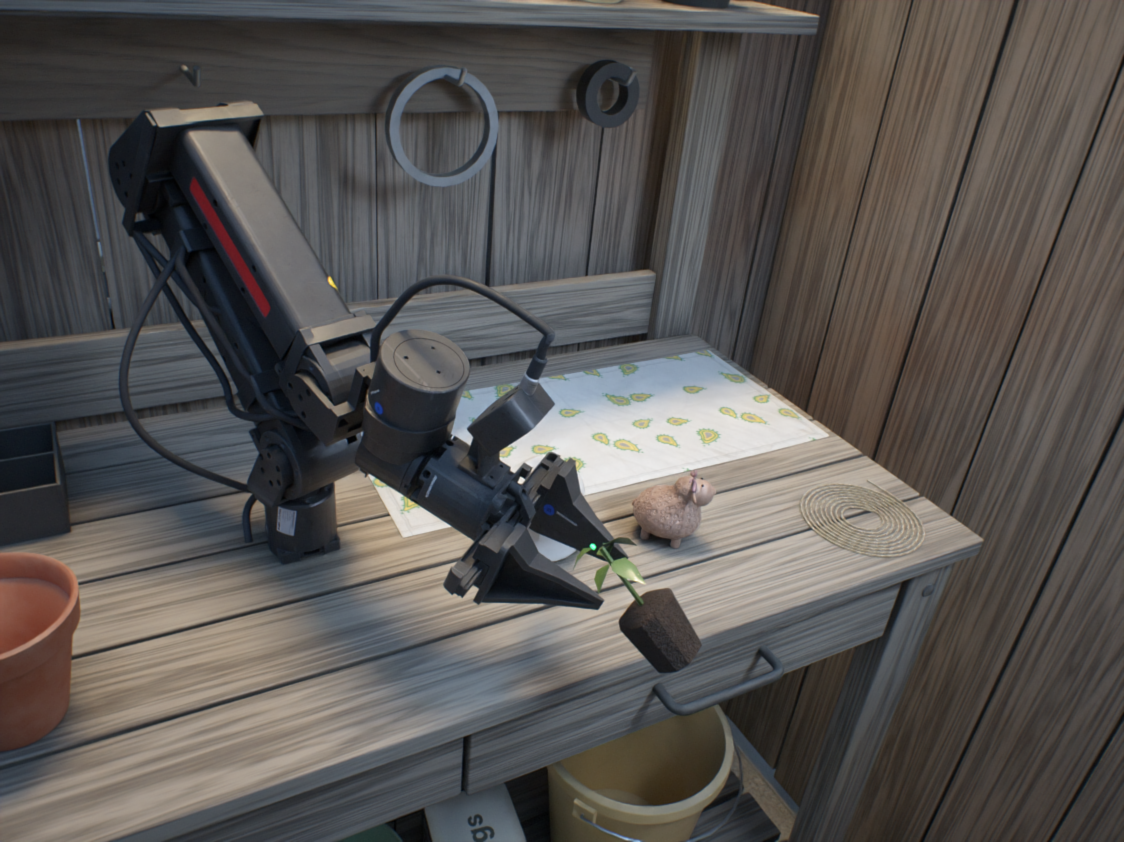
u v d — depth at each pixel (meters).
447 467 0.625
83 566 0.758
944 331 1.157
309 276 0.678
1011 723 1.167
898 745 1.353
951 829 1.289
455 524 0.633
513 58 0.992
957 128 1.088
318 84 0.908
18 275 0.918
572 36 1.012
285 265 0.671
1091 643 1.048
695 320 1.402
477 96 0.967
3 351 0.886
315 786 0.615
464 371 0.606
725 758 1.116
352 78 0.921
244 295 0.688
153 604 0.728
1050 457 1.053
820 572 0.844
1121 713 1.030
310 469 0.720
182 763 0.602
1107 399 0.981
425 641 0.723
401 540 0.828
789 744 1.592
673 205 1.176
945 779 1.281
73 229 0.922
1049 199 1.002
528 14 0.832
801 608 0.808
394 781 0.690
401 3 0.774
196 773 0.596
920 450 1.224
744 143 1.279
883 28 1.157
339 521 0.844
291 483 0.732
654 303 1.254
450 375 0.599
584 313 1.210
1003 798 1.198
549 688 0.690
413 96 0.960
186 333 0.965
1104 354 0.976
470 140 1.080
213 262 0.724
